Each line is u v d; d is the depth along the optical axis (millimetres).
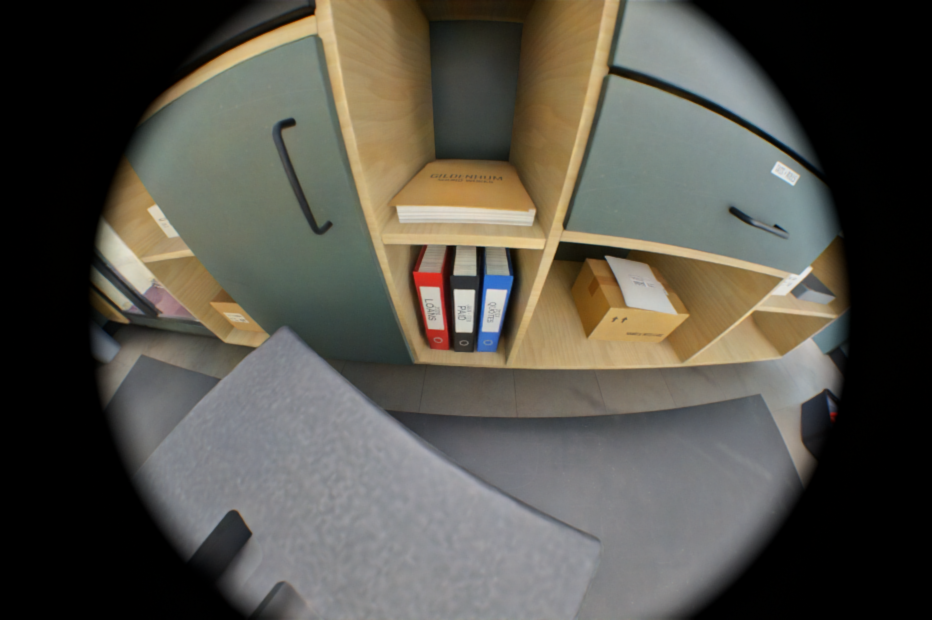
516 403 642
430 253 469
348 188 232
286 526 121
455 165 476
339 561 111
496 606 97
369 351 540
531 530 133
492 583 109
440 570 114
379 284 354
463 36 397
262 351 232
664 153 178
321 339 510
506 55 429
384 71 232
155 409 491
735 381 648
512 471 512
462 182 380
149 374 579
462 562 119
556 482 490
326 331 478
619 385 674
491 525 137
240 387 197
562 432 578
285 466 153
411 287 494
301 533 120
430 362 609
